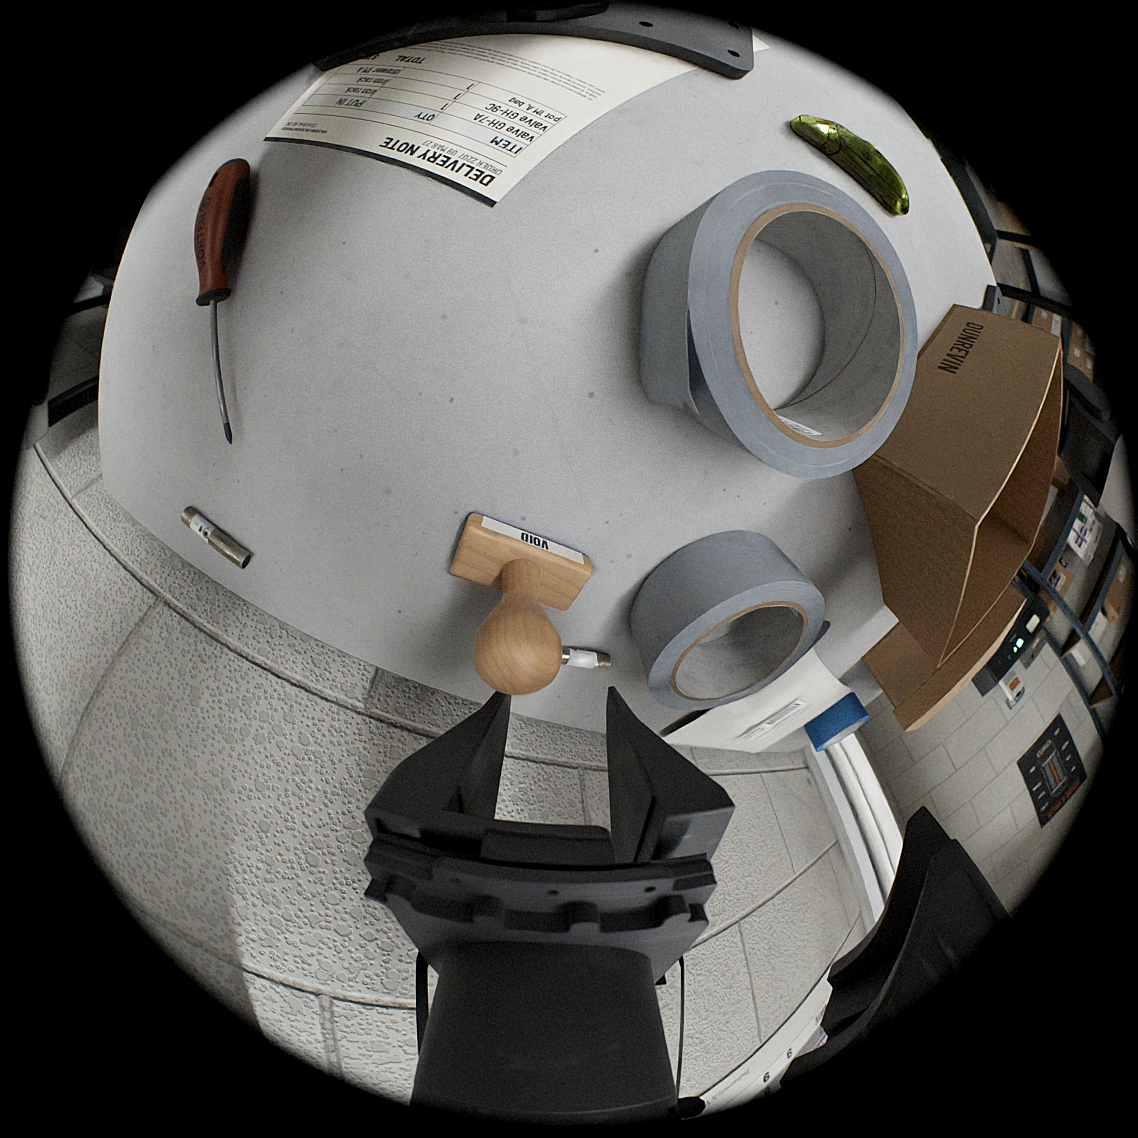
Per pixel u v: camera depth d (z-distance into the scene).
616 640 0.205
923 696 0.199
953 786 0.632
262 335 0.076
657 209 0.071
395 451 0.121
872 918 0.203
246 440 0.101
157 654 0.093
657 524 0.156
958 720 0.792
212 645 0.134
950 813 0.557
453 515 0.142
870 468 0.121
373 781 0.162
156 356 0.051
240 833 0.076
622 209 0.072
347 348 0.091
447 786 0.067
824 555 0.181
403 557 0.153
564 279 0.089
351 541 0.144
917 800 0.783
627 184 0.064
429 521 0.143
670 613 0.147
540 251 0.081
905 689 0.224
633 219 0.074
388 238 0.068
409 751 0.195
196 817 0.060
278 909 0.058
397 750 0.190
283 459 0.112
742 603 0.131
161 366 0.057
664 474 0.140
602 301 0.095
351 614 0.173
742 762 0.431
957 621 0.153
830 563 0.186
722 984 0.113
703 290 0.061
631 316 0.099
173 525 0.113
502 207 0.068
